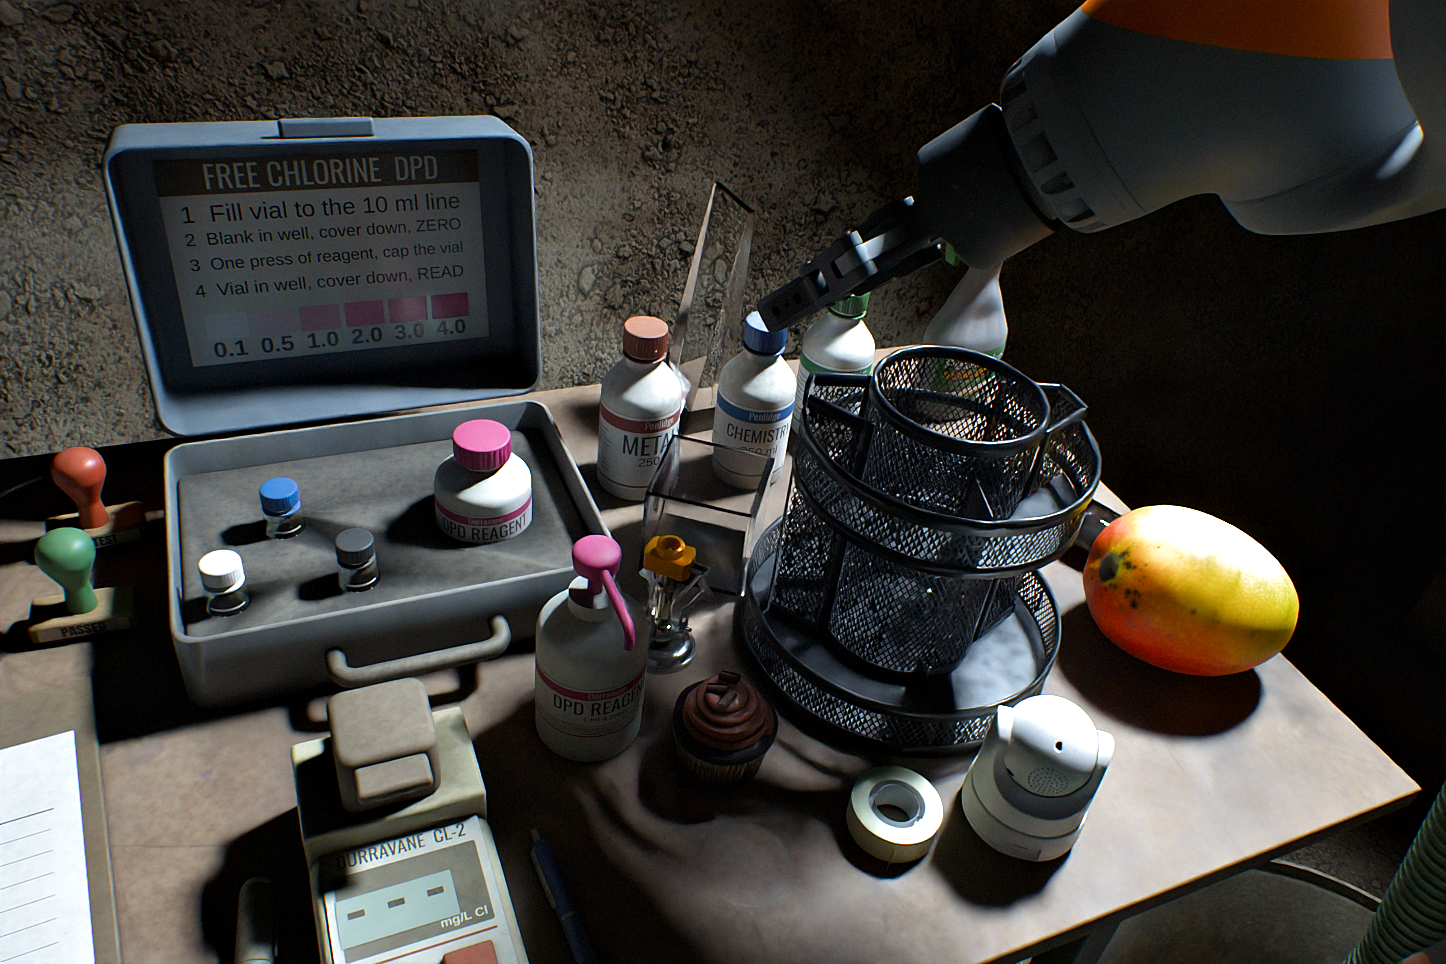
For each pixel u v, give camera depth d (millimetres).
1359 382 2187
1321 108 462
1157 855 664
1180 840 675
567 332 1503
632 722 664
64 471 711
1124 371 1947
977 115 560
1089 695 763
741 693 645
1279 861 1210
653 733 689
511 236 858
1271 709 775
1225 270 1997
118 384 1330
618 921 586
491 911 543
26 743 621
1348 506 2210
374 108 1356
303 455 802
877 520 620
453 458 754
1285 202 503
